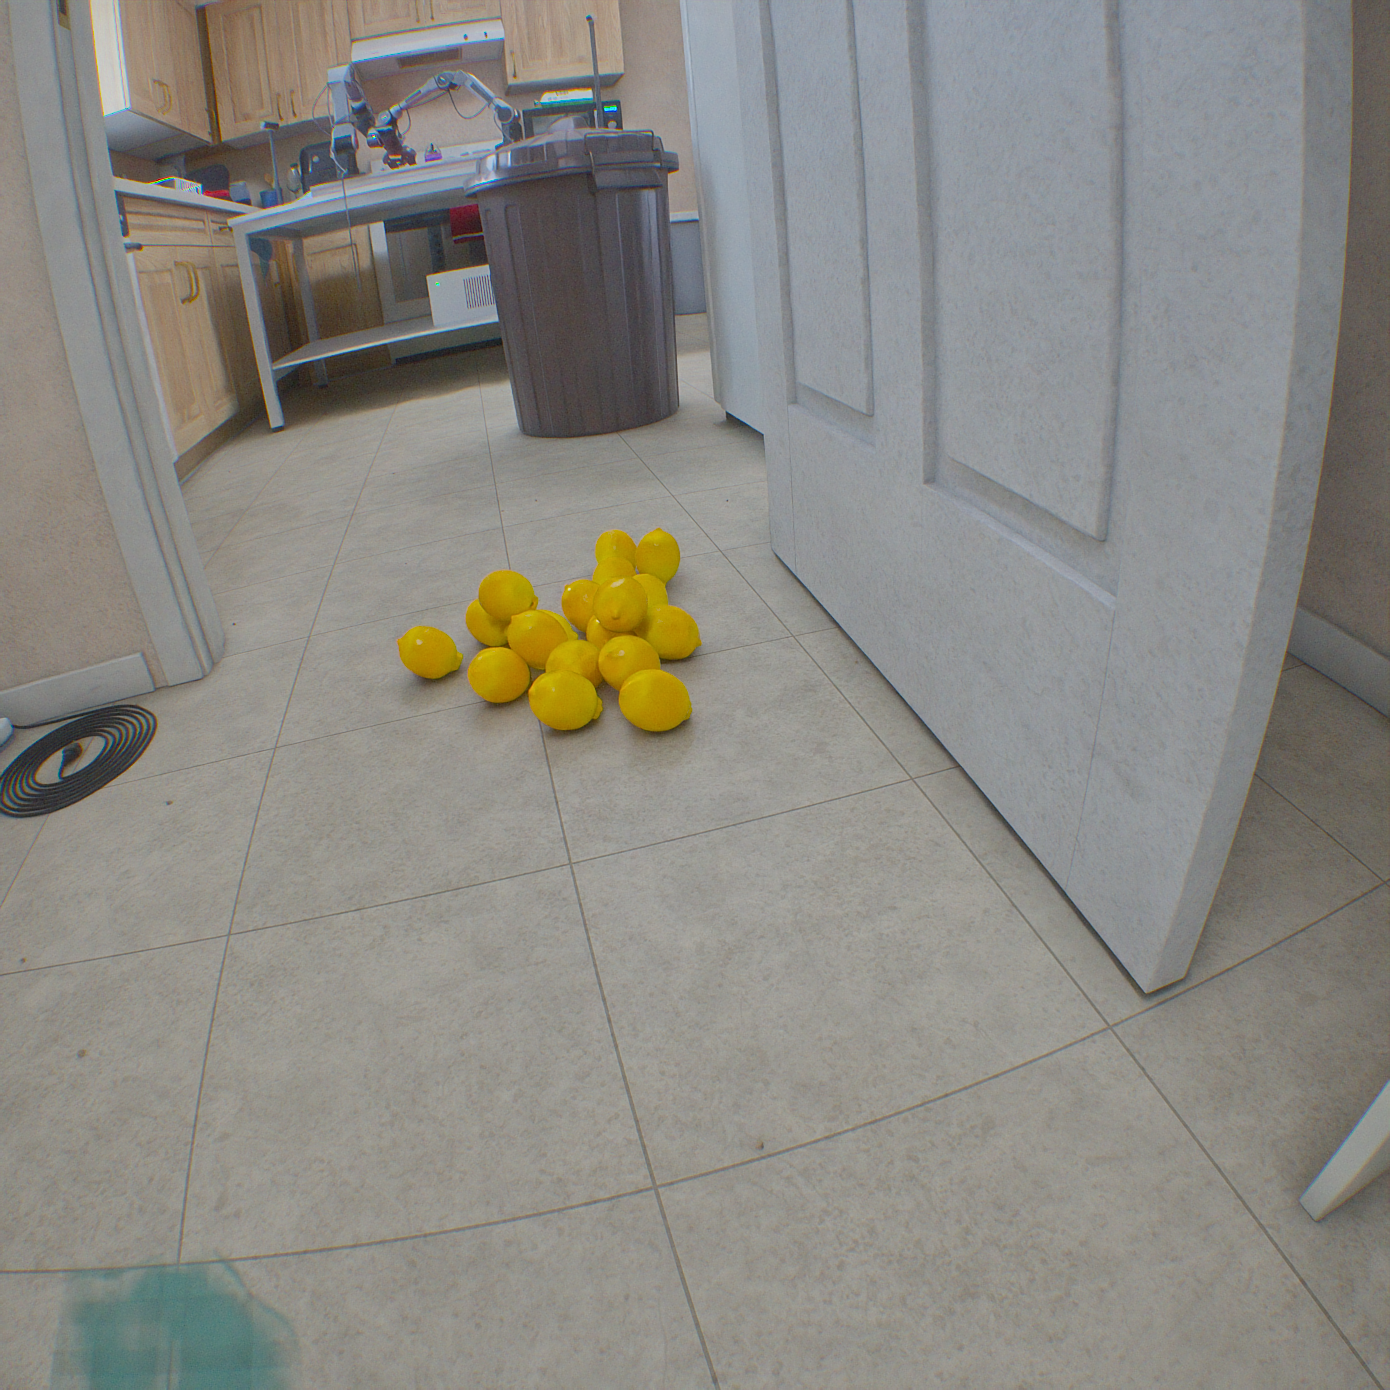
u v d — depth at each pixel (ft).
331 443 7.823
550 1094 1.666
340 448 7.521
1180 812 1.501
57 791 2.755
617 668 2.906
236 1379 1.077
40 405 2.740
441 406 8.715
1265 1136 1.366
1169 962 1.648
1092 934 1.910
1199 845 1.471
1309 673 2.808
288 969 1.989
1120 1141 1.432
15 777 2.861
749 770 2.612
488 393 9.043
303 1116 1.605
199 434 7.565
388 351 12.865
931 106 1.800
